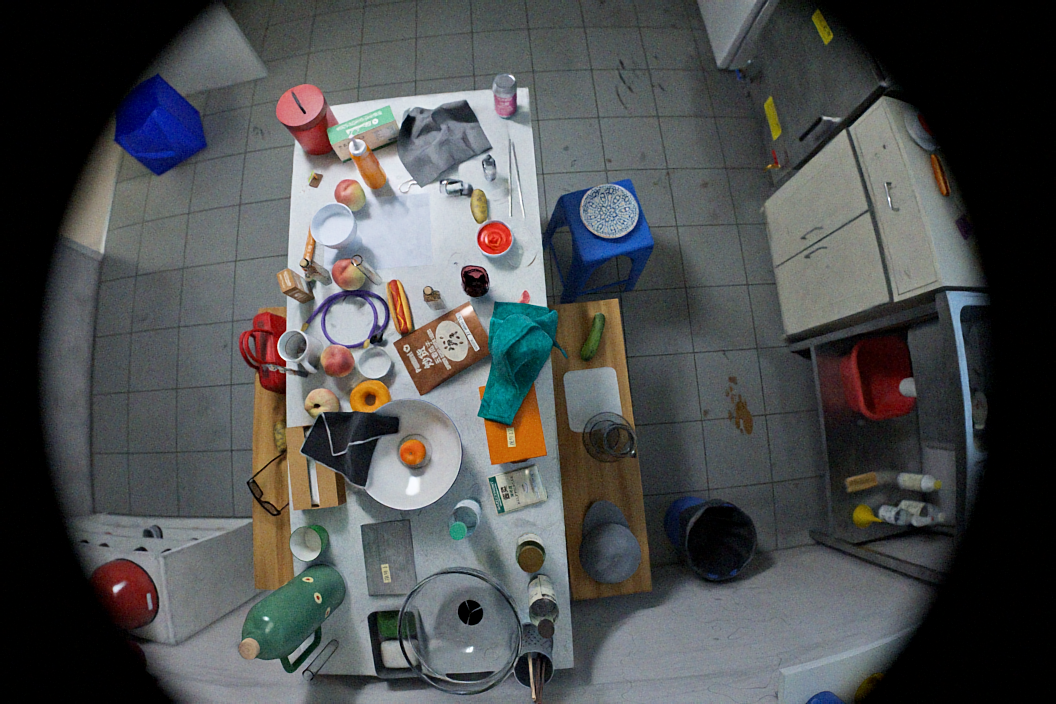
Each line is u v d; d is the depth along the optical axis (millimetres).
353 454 953
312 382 1066
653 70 1994
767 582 1398
